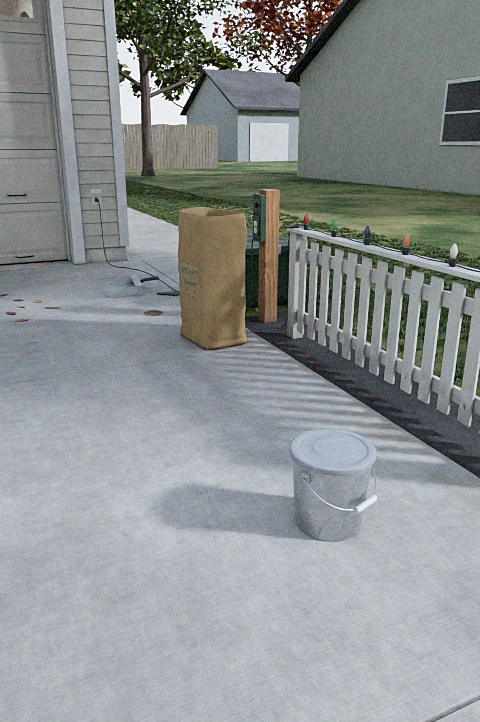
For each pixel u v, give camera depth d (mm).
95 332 3476
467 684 1218
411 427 2345
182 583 1497
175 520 1746
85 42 4872
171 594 1460
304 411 2456
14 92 4973
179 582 1500
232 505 1819
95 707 1168
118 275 4970
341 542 1651
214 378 2799
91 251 5443
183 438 2231
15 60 4901
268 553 1606
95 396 2599
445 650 1300
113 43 4950
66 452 2129
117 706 1170
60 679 1228
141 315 3819
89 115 5060
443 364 2310
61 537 1670
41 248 5455
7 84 4931
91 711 1159
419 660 1275
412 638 1331
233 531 1697
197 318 3173
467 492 1888
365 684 1218
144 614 1398
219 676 1236
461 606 1423
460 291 2173
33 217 5341
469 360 2181
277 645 1312
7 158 5106
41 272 5082
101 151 5189
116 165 5269
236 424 2342
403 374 2544
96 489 1902
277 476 1977
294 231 3189
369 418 2394
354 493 1602
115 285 4606
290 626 1364
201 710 1162
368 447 1662
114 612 1404
